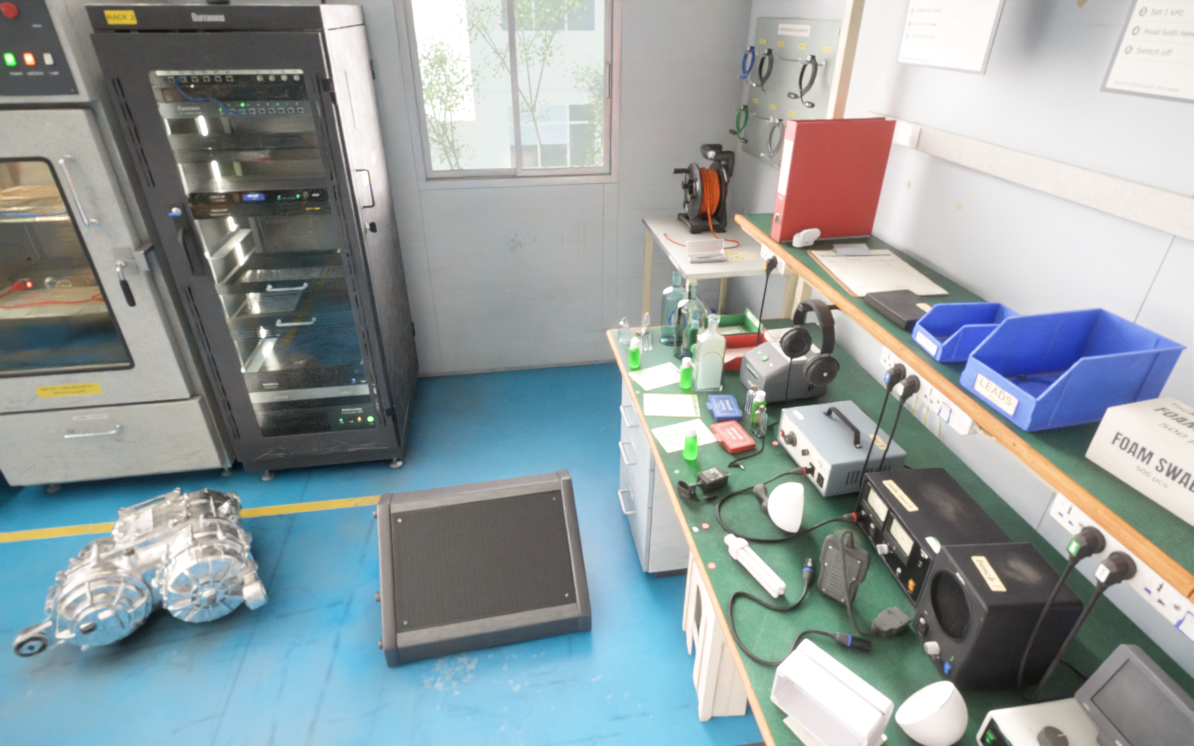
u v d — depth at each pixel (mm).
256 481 2524
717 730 1659
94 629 1739
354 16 2222
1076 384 956
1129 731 822
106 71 1729
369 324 2206
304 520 2333
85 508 2387
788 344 1570
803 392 1736
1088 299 1222
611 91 2733
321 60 1796
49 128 1796
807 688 932
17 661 1830
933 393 1137
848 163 1688
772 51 2434
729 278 3127
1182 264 1049
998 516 1362
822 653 982
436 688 1760
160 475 2556
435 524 1910
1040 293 1330
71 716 1689
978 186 1477
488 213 2881
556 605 1875
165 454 2359
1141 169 1103
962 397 1069
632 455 2088
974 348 1167
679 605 2005
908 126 1673
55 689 1755
